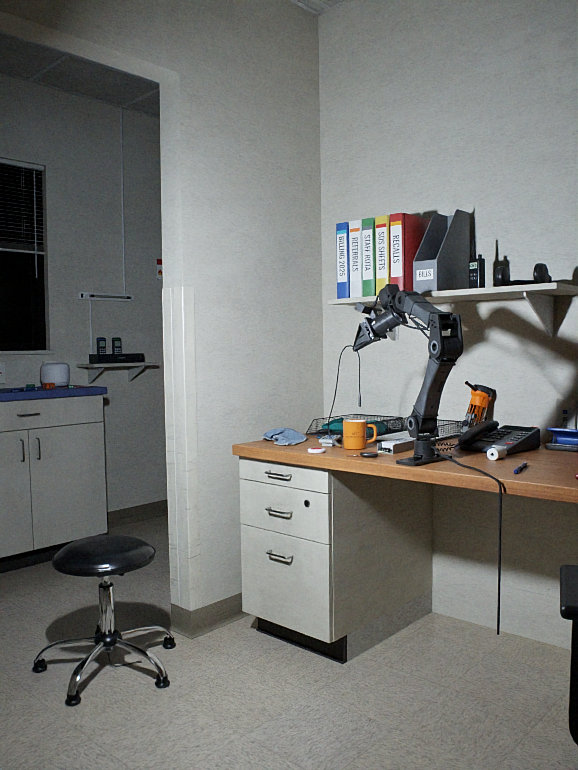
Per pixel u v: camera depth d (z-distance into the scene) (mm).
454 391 2550
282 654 2309
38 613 2687
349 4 2786
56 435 3312
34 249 3631
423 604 2610
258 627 2515
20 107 3518
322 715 1909
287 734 1814
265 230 2695
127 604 2786
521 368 2362
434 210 2567
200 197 2436
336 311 2925
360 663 2231
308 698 2007
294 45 2795
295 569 2255
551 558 2318
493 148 2387
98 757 1708
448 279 2326
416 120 2598
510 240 2364
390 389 2752
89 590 2953
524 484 1656
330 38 2866
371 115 2743
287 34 2760
